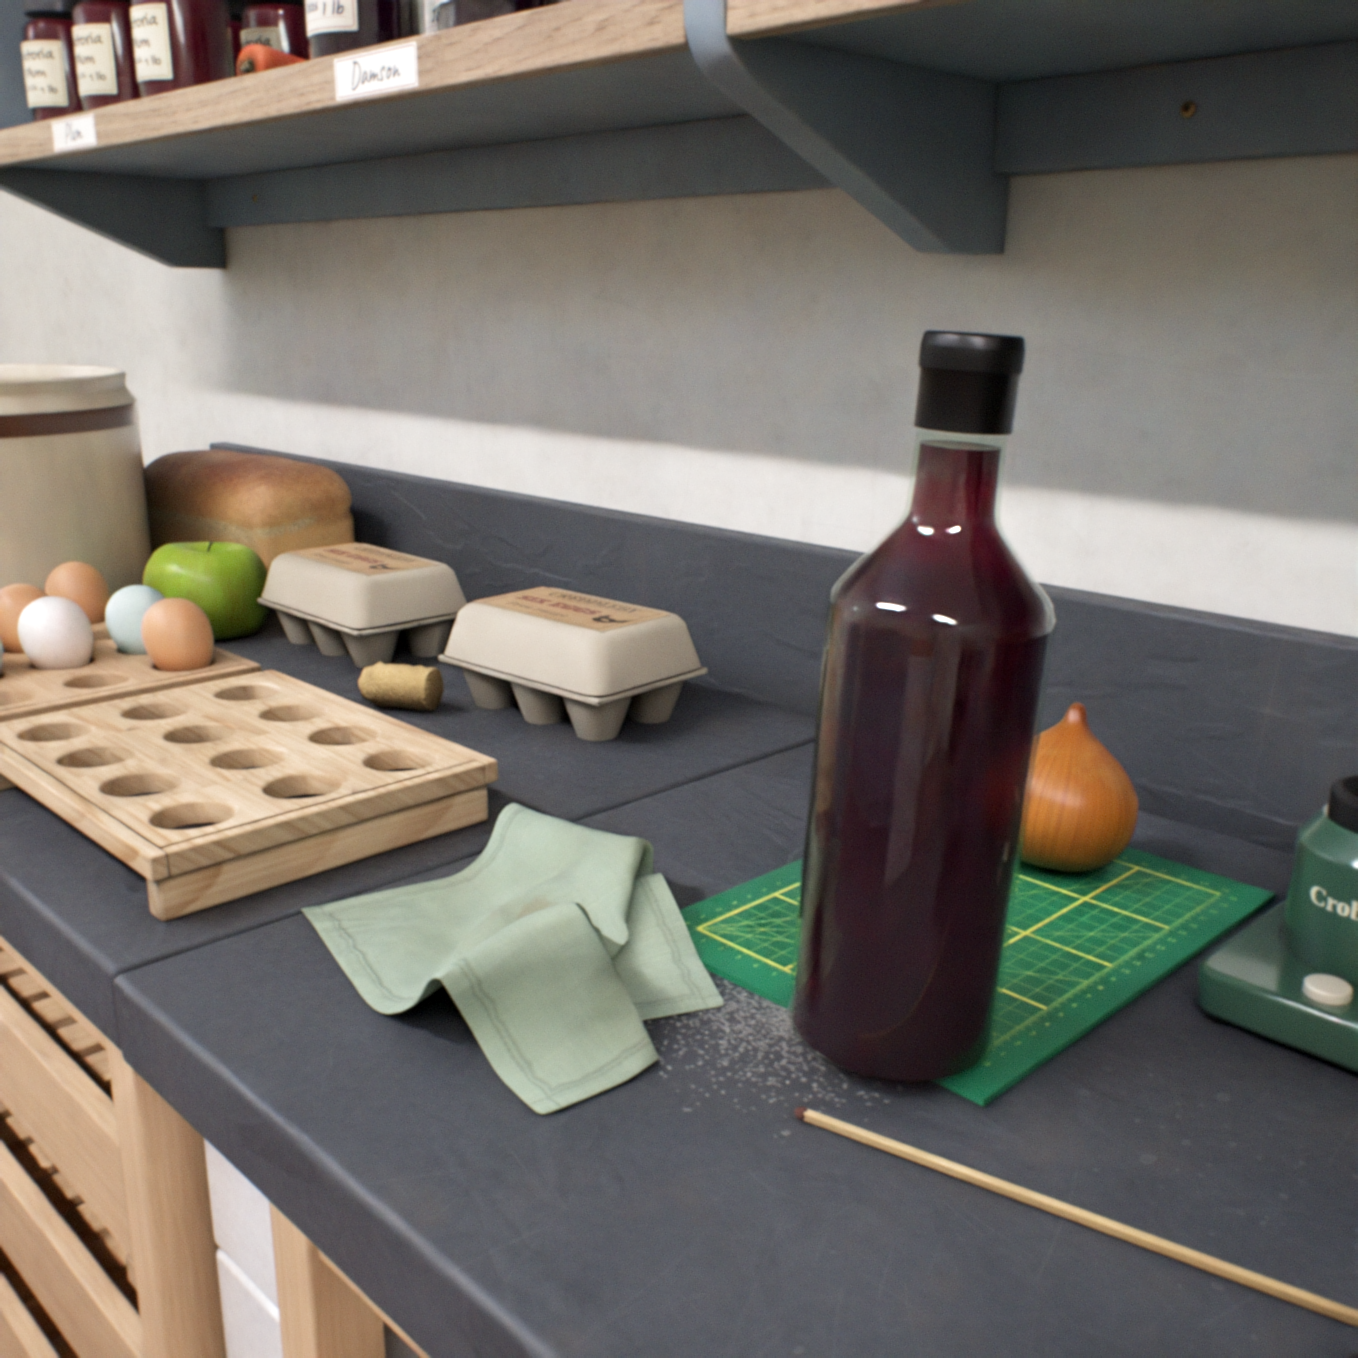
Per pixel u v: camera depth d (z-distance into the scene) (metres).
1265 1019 0.491
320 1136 0.436
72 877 0.628
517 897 0.566
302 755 0.695
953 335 0.409
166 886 0.580
